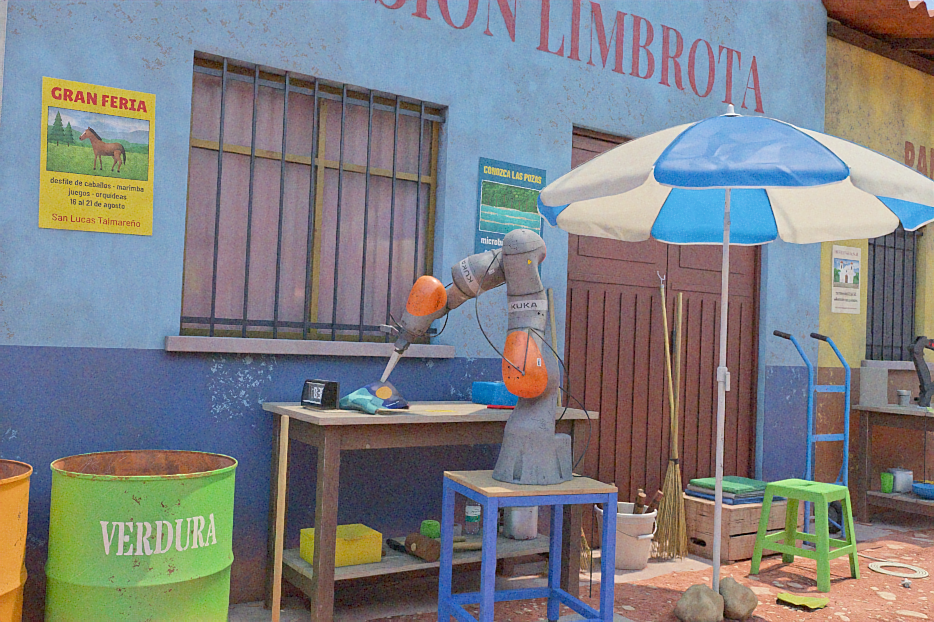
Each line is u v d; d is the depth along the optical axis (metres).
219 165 3.105
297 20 3.255
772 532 4.140
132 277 2.920
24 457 2.733
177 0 3.006
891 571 3.980
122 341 2.902
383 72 3.460
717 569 3.178
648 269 4.390
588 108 4.069
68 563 2.383
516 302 2.772
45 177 2.766
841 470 4.673
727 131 2.841
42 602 2.763
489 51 3.751
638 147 3.007
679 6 4.421
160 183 2.972
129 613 2.358
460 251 3.664
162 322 2.976
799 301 4.970
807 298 5.013
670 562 3.971
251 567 3.146
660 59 4.342
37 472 2.753
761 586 3.636
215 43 3.079
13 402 2.717
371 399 2.888
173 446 2.993
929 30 5.175
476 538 3.384
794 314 4.945
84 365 2.835
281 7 3.219
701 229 3.910
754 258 4.864
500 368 3.777
